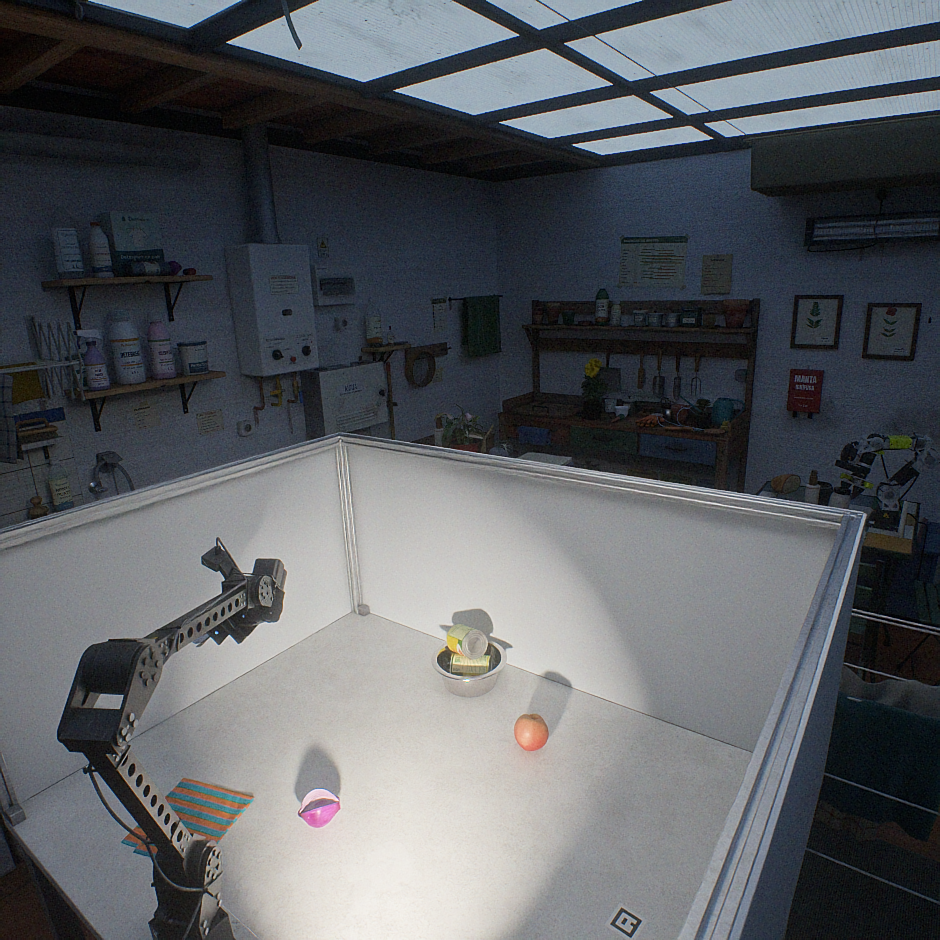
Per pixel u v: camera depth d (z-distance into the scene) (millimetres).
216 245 2767
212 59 1827
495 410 4735
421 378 3875
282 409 3180
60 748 1357
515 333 4543
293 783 1348
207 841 980
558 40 1806
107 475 2528
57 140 2092
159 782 1357
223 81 2278
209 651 1643
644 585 1440
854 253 3198
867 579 3118
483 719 1531
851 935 1636
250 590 1187
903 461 3297
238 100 2521
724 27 1846
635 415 3967
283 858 1164
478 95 2493
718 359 3746
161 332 2473
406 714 1559
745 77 2336
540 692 1625
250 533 1701
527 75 2262
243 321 2826
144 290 2542
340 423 3295
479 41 1917
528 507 1577
